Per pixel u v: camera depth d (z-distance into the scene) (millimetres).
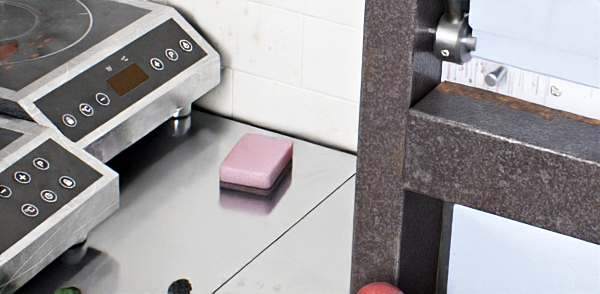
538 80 1318
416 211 1377
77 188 1926
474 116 1303
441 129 1299
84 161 1966
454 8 1297
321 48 2261
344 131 2293
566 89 1311
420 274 1418
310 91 2294
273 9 2272
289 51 2285
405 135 1324
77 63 2109
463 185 1309
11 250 1811
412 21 1285
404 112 1317
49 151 1952
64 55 2128
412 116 1306
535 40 1281
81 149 1980
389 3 1288
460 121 1294
